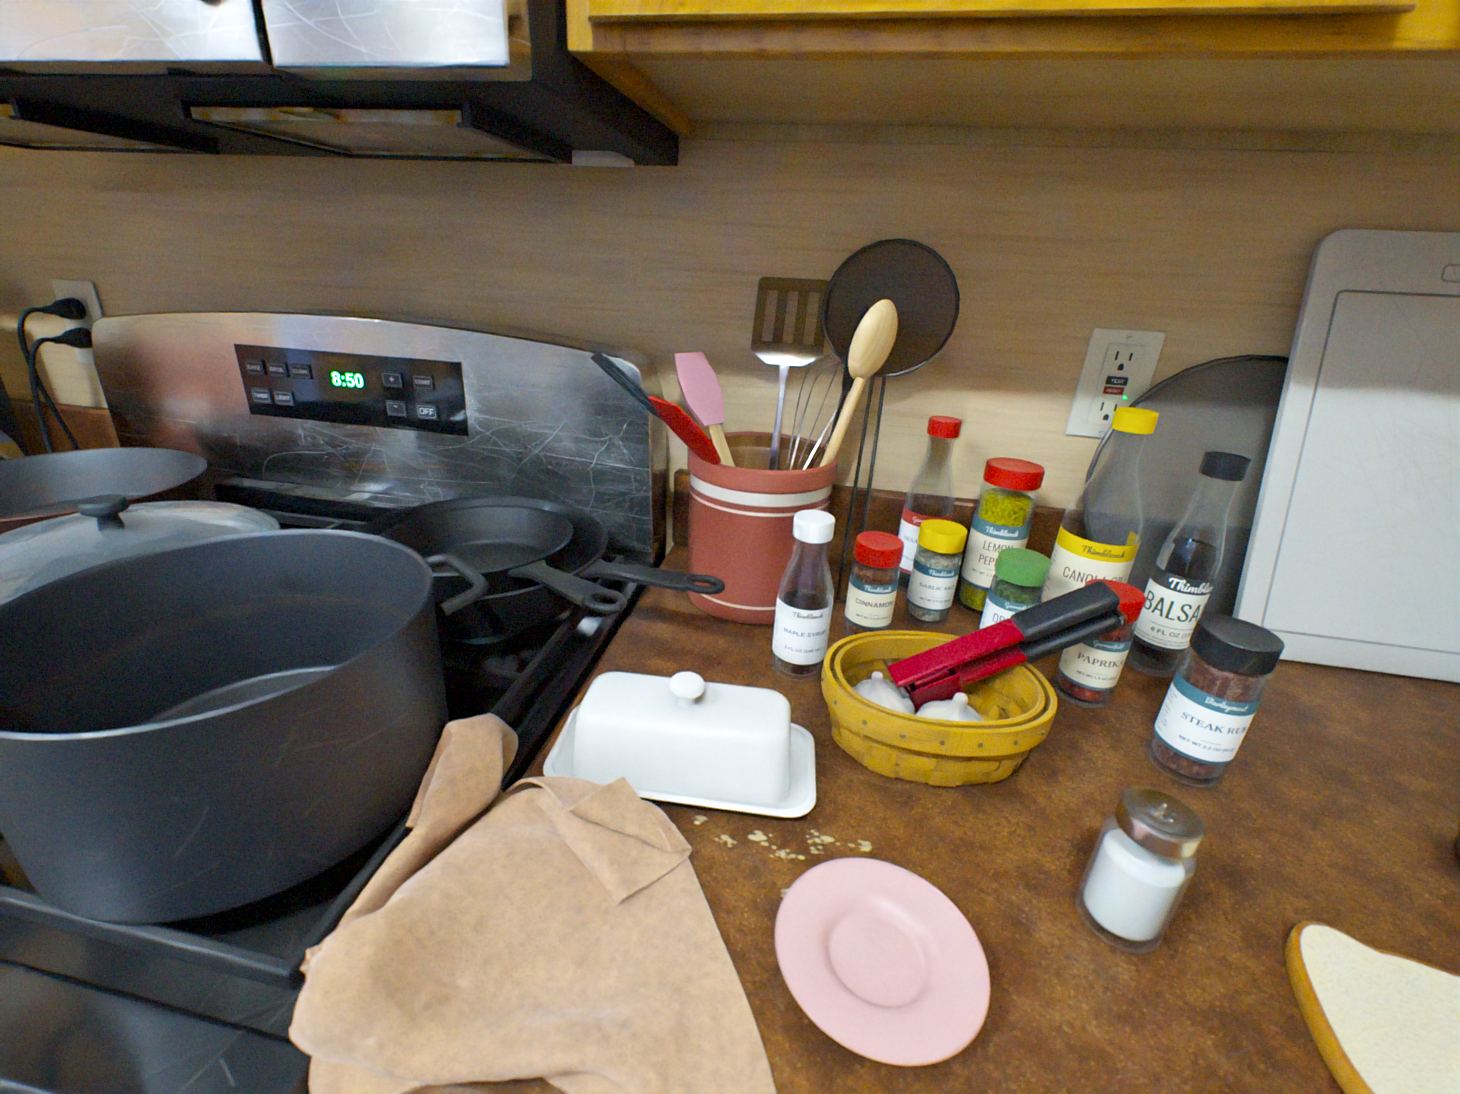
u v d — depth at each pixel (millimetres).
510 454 767
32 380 865
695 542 669
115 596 411
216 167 793
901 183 658
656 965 338
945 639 543
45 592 375
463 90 404
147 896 306
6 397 898
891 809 448
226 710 284
